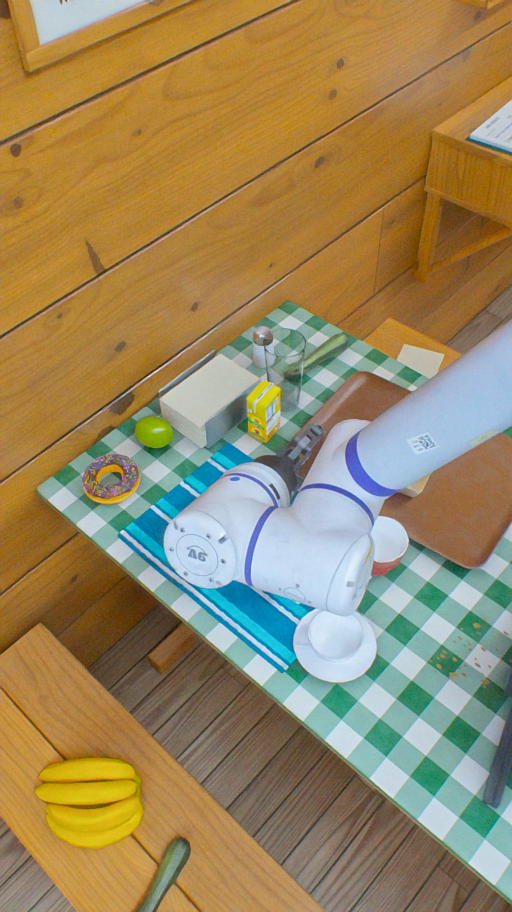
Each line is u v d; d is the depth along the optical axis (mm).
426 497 1370
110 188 1194
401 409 830
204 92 1233
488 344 721
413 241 2079
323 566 852
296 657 1192
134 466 1405
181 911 1232
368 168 1718
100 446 1477
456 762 1085
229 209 1435
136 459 1454
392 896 1627
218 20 1175
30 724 1435
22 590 1585
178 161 1272
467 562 1281
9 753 1402
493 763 1082
